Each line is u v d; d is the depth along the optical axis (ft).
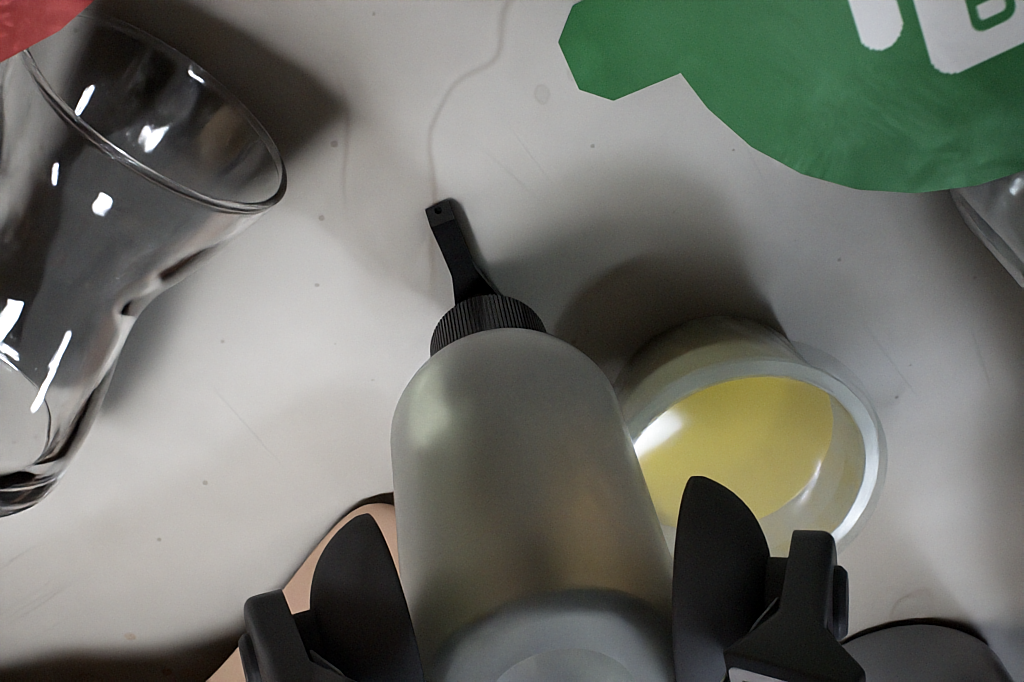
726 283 1.149
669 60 0.672
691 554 0.702
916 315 1.190
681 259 1.132
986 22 0.683
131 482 1.178
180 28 0.982
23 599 1.228
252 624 0.713
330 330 1.125
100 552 1.212
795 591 0.681
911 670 1.315
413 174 1.063
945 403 1.244
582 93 1.046
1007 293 1.190
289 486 1.200
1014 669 1.437
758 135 0.699
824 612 0.668
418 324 1.132
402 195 1.071
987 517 1.322
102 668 1.281
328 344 1.131
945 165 0.722
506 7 1.004
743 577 0.710
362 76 1.017
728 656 0.640
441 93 1.032
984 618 1.392
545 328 1.150
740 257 1.138
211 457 1.175
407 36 1.006
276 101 1.019
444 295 1.121
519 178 1.076
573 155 1.071
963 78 0.697
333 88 1.019
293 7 0.984
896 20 0.676
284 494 1.204
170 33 0.983
